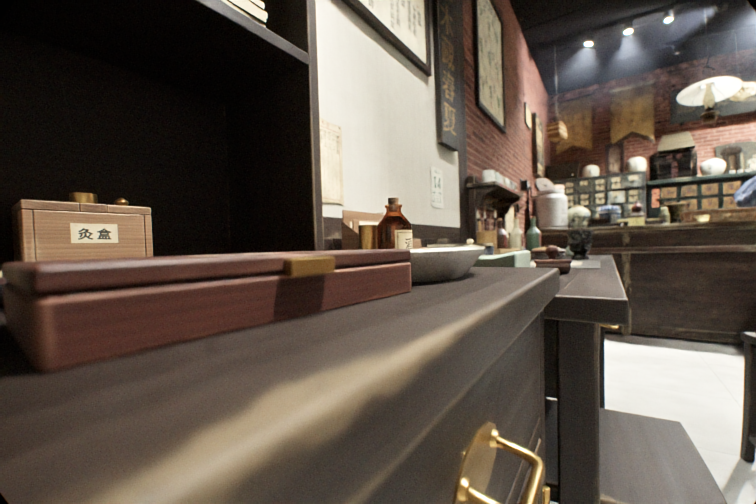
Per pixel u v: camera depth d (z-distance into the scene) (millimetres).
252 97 614
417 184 1404
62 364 84
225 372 81
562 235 3067
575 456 439
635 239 2788
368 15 1082
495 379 211
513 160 2867
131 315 96
